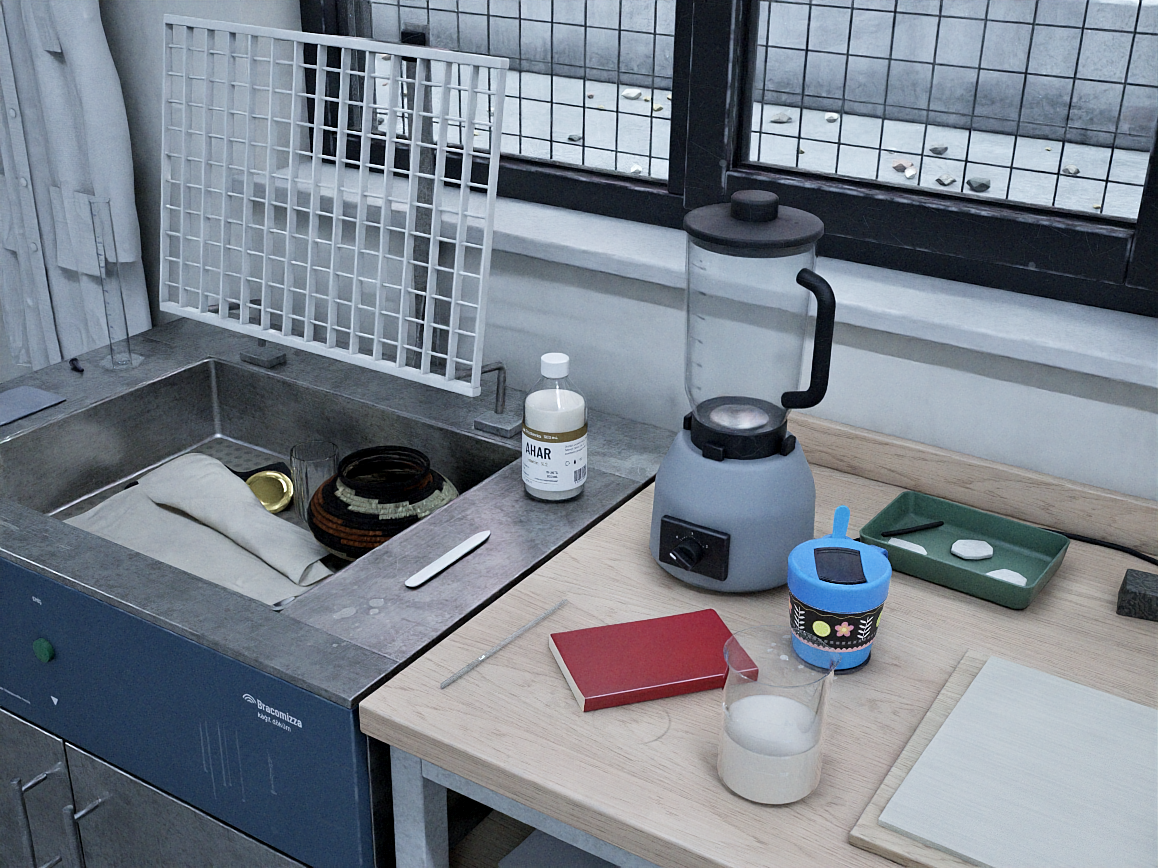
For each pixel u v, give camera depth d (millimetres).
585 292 1892
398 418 1898
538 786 1187
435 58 1609
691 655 1336
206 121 1829
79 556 1525
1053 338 1547
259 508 1838
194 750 1467
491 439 1826
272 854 1455
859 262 1790
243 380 2049
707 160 1833
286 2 2132
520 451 1796
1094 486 1588
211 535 1804
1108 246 1590
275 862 1458
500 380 1824
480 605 1449
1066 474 1606
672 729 1255
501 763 1207
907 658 1366
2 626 1598
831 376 1729
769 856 1105
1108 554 1565
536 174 2020
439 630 1399
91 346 2436
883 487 1710
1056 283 1660
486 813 1571
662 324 1841
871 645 1346
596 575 1503
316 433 2002
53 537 1563
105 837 1641
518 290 1955
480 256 1971
